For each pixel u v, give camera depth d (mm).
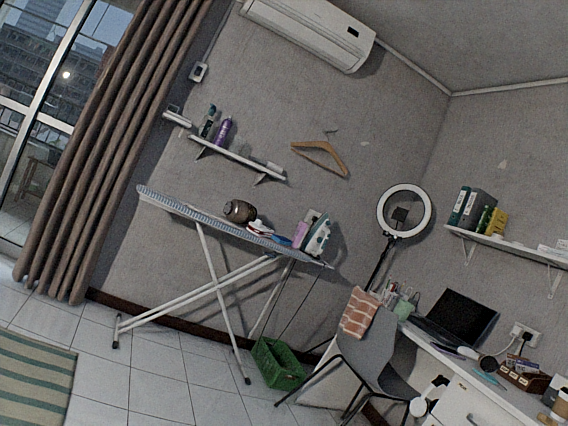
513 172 1545
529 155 1480
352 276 2217
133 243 1968
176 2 1827
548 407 800
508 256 1399
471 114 1985
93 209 1733
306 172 2090
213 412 1361
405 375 1542
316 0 1803
